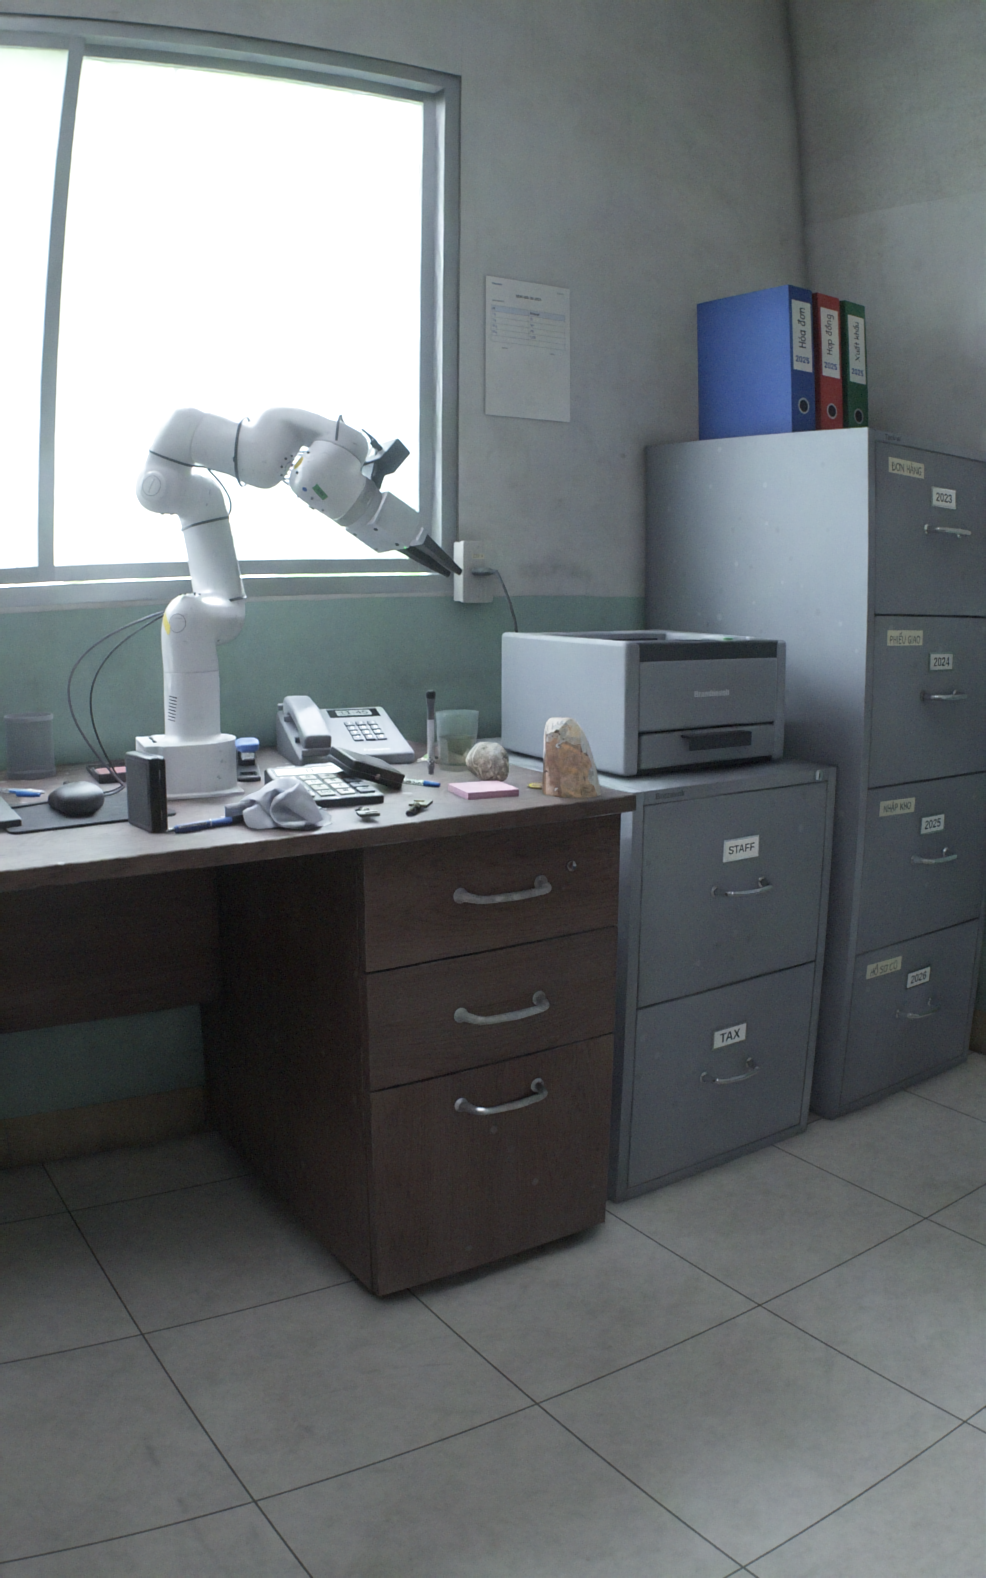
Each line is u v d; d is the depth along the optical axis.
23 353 1.832
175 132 1.917
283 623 2.150
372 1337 1.566
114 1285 1.655
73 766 1.939
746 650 2.037
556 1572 1.096
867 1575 1.046
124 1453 1.267
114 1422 1.327
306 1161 1.782
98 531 1.989
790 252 2.695
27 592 1.897
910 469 2.094
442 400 2.264
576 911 1.705
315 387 2.163
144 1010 1.940
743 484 2.298
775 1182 2.011
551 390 2.379
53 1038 2.019
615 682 1.924
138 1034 2.108
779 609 2.257
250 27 1.896
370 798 1.626
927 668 2.195
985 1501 1.137
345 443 1.578
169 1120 2.162
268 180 2.034
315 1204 1.774
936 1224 1.820
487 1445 1.330
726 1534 1.145
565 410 2.404
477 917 1.614
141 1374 1.439
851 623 2.108
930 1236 1.783
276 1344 1.537
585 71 2.303
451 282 2.231
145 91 1.867
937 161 2.330
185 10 1.821
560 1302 1.662
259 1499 1.208
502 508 2.365
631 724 1.919
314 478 1.562
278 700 2.168
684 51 2.436
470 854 1.593
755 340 2.279
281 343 2.111
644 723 1.933
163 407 2.013
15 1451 1.238
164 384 2.006
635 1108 1.942
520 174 2.262
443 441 2.279
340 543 2.244
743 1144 2.110
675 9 2.404
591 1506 1.209
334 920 1.597
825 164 2.610
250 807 1.501
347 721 2.055
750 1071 2.024
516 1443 1.334
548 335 2.355
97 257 1.892
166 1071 2.148
